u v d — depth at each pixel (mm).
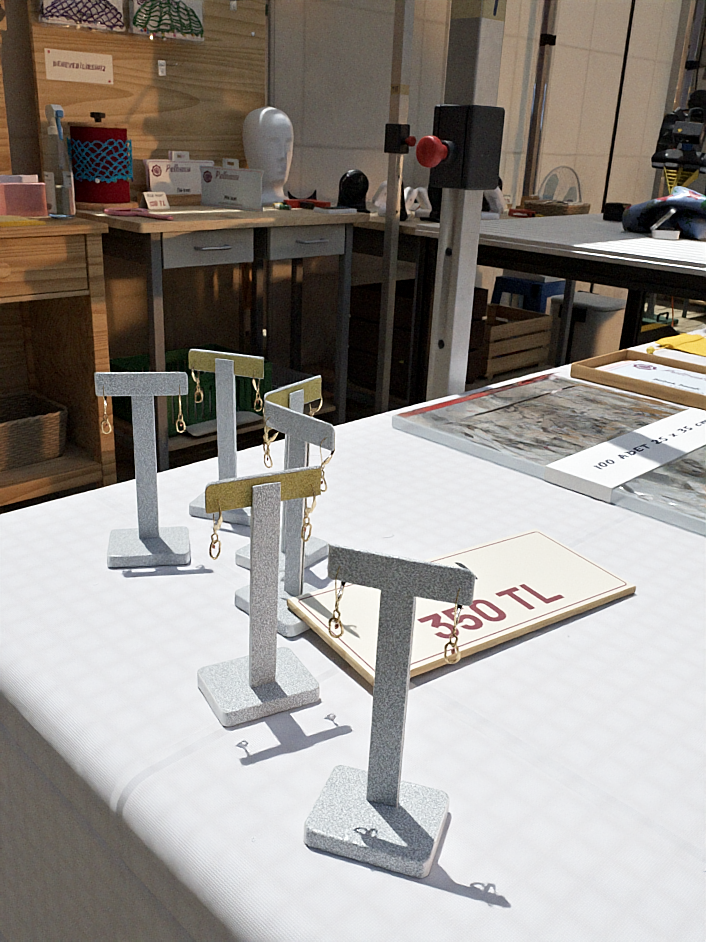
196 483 660
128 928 379
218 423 585
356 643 442
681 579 548
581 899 312
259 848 328
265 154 2657
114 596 497
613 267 1822
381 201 2887
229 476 599
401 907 305
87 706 403
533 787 365
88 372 2172
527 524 615
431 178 904
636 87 4460
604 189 4546
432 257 2147
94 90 2414
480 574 520
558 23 3910
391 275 2653
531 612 486
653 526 623
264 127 2630
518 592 505
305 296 3322
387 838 324
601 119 4341
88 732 388
